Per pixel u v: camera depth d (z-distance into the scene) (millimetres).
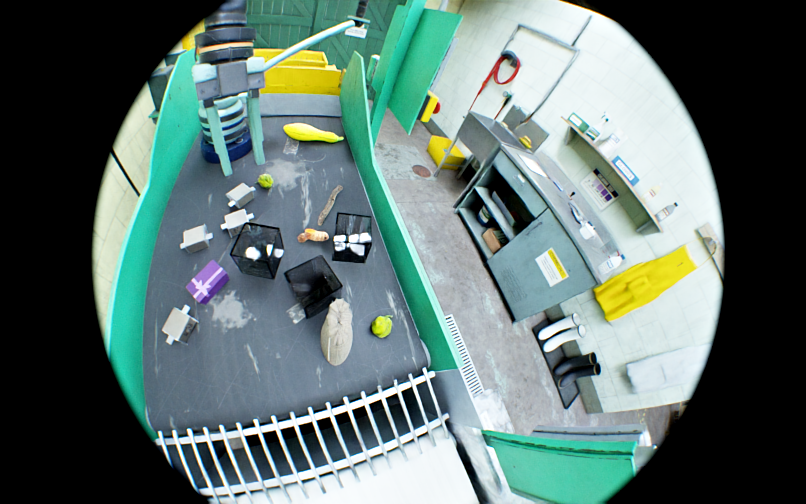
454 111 2634
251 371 295
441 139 2731
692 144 613
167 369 223
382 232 573
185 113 400
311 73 726
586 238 1221
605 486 119
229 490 177
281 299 382
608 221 1327
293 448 393
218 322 309
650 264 1026
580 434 230
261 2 1259
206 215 395
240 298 349
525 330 1774
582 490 144
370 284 470
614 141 1040
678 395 745
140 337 222
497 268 1816
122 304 192
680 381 738
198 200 403
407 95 514
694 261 727
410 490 295
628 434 159
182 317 260
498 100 1990
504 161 1554
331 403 333
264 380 296
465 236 2121
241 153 507
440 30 342
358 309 432
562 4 933
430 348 436
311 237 457
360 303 440
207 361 267
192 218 376
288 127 577
